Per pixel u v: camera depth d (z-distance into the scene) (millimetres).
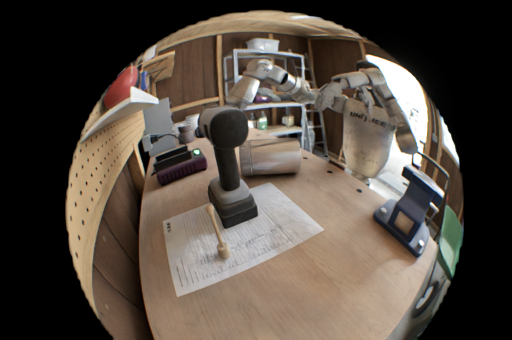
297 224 356
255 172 476
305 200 417
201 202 427
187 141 838
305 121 2360
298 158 454
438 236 1242
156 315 200
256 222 365
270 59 1815
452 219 754
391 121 295
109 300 149
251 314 219
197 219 377
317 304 225
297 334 191
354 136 528
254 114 2343
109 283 184
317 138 2965
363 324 184
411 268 237
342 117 2263
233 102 353
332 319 202
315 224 353
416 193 277
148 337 204
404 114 250
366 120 458
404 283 218
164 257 296
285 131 2253
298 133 2676
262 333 195
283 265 284
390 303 197
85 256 98
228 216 337
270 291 248
